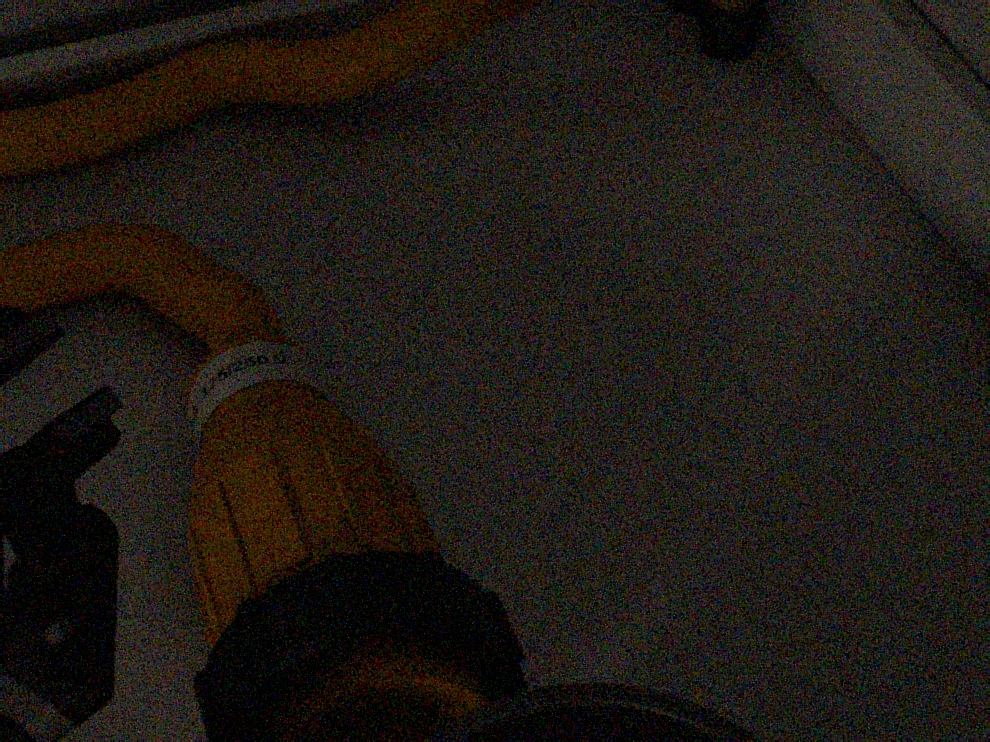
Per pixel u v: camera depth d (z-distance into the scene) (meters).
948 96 0.819
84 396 0.787
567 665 0.702
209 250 0.843
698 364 0.799
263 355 0.732
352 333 0.811
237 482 0.673
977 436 0.774
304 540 0.644
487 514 0.748
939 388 0.791
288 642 0.606
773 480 0.759
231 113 0.903
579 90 0.914
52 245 0.808
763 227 0.853
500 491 0.755
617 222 0.855
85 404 0.565
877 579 0.728
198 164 0.880
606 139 0.891
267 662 0.604
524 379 0.794
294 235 0.849
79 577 0.514
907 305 0.822
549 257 0.841
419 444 0.771
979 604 0.721
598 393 0.789
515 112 0.904
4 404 0.784
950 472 0.762
